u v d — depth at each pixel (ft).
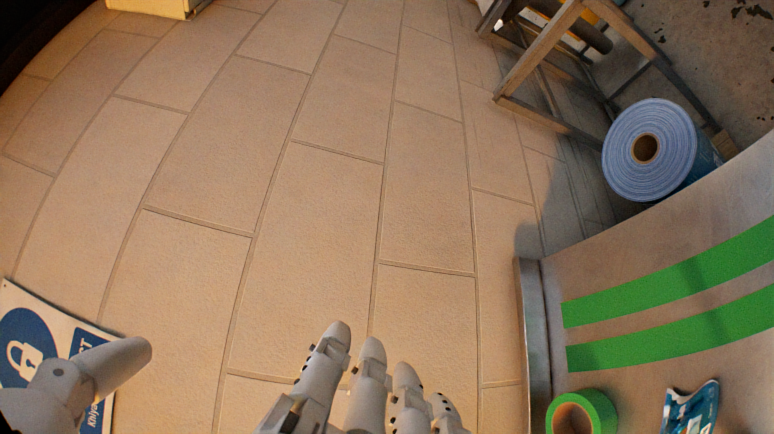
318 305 1.306
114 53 1.486
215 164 1.450
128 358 0.180
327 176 1.684
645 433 0.766
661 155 1.926
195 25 1.898
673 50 3.151
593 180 2.849
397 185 1.839
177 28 1.815
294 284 1.314
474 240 1.843
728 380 0.552
